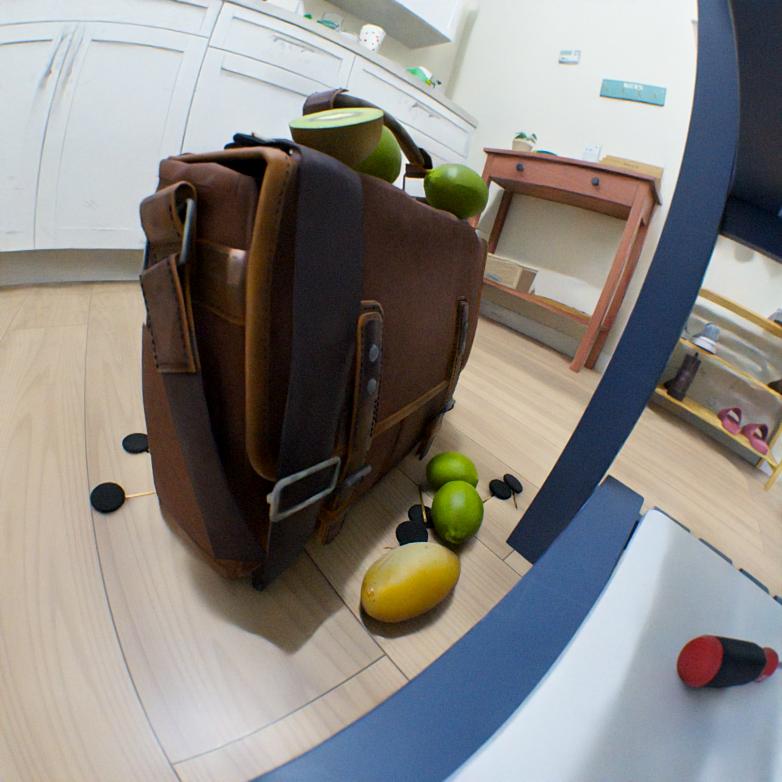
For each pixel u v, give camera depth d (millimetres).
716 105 160
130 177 725
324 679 209
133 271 918
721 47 126
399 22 1230
